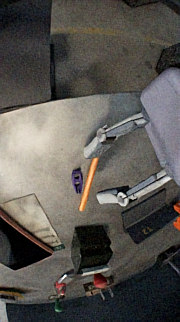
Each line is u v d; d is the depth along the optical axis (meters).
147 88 0.057
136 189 0.085
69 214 0.211
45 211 0.196
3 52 0.247
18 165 0.166
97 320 0.229
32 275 0.232
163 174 0.070
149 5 0.882
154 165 0.242
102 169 0.207
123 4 0.826
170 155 0.052
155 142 0.062
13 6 0.192
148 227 0.236
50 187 0.188
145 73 1.129
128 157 0.217
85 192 0.197
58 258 0.236
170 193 0.289
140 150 0.221
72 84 0.969
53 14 0.721
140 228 0.241
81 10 0.769
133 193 0.088
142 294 0.311
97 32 0.885
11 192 0.171
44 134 0.167
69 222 0.216
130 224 0.256
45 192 0.188
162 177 0.070
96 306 0.296
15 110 0.147
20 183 0.173
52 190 0.191
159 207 0.273
